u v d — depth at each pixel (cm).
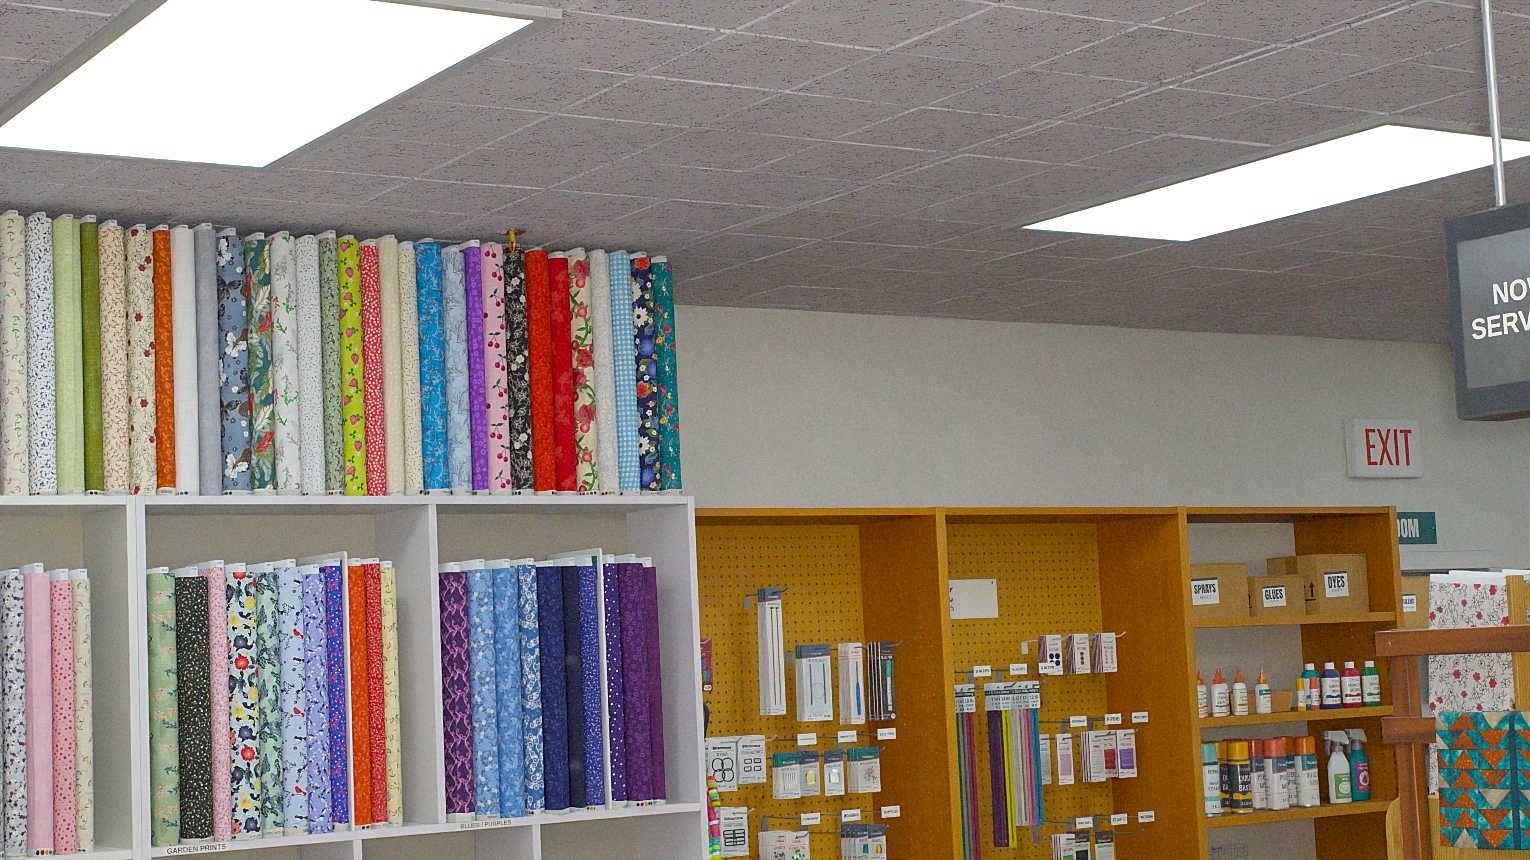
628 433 558.4
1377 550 726.0
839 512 612.1
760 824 630.2
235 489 504.7
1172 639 676.7
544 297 550.1
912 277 632.4
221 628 499.4
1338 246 614.9
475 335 539.4
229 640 501.8
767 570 639.9
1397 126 467.0
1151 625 684.1
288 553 540.4
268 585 506.7
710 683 603.0
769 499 671.1
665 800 556.5
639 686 551.5
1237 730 732.8
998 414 719.5
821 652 630.7
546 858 567.5
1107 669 684.1
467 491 533.9
